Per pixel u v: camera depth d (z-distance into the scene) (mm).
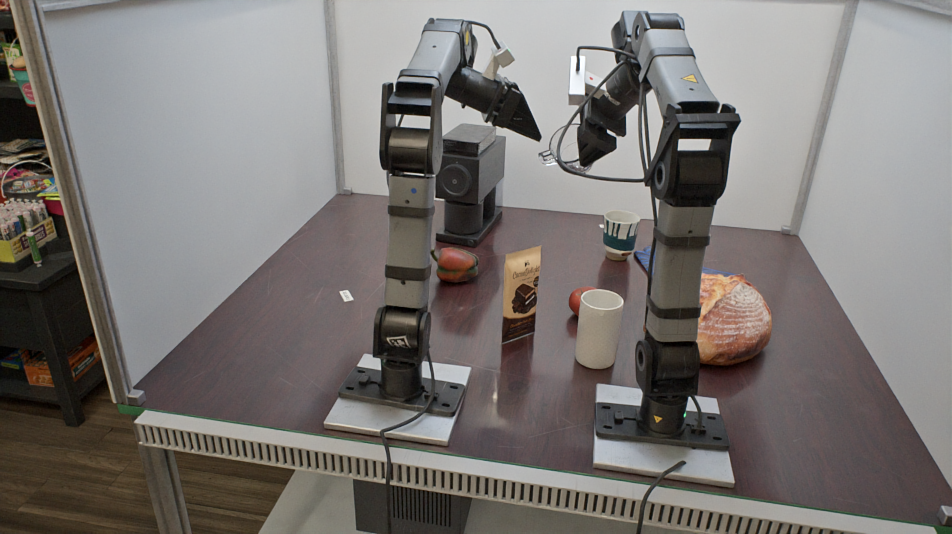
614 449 978
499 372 1162
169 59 1106
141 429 1035
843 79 1519
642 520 888
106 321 993
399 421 1022
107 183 993
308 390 1105
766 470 964
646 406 988
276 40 1463
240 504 1989
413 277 1005
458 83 1166
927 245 1074
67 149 883
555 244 1639
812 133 1628
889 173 1237
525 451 988
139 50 1031
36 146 2561
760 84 1602
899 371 1122
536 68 1681
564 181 1793
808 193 1671
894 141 1230
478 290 1423
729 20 1555
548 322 1313
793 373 1179
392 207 988
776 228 1743
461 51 1100
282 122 1532
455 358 1197
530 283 1209
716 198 882
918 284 1089
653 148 1713
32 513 1940
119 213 1025
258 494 2025
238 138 1348
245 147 1380
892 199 1214
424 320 1020
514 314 1217
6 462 2118
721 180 875
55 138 877
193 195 1214
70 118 909
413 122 1800
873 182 1302
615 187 1775
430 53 1037
